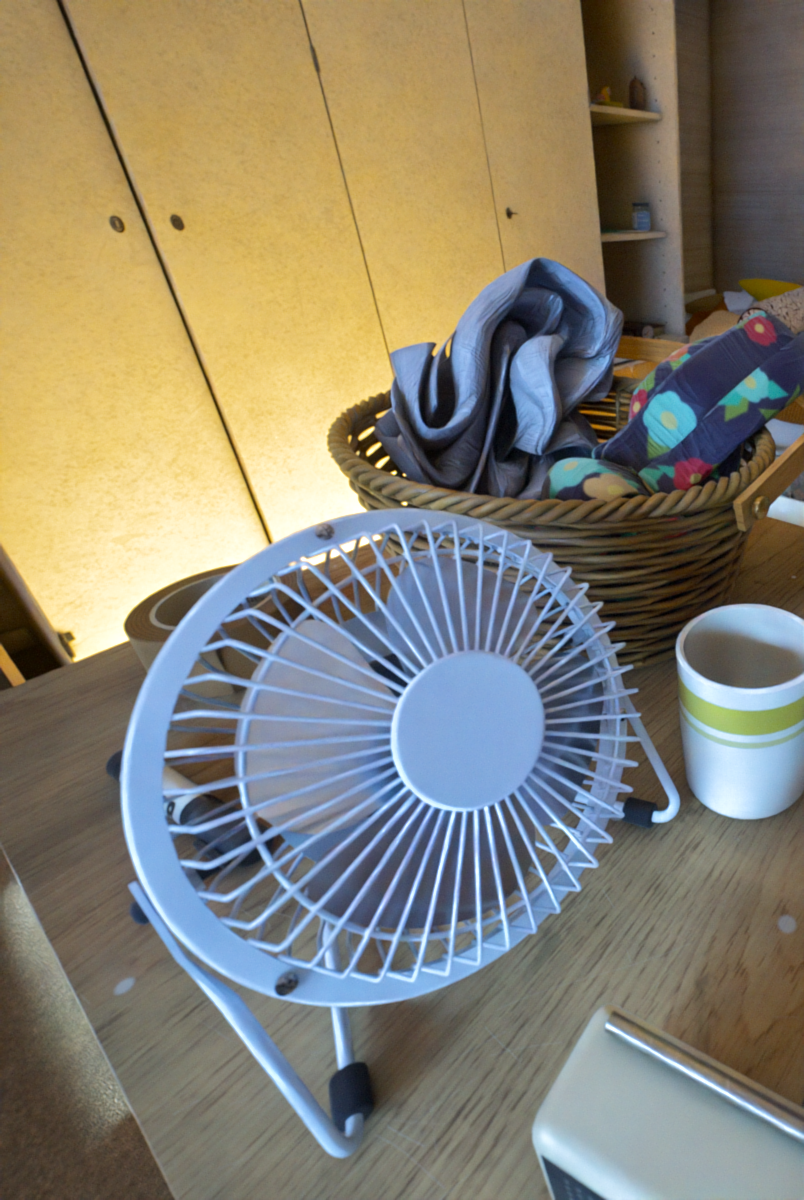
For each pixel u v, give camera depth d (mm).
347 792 214
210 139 1283
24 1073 879
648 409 490
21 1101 851
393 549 477
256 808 198
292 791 214
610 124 2489
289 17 1342
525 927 256
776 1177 170
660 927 314
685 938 309
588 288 596
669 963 299
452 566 273
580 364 626
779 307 2414
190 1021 280
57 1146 810
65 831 365
